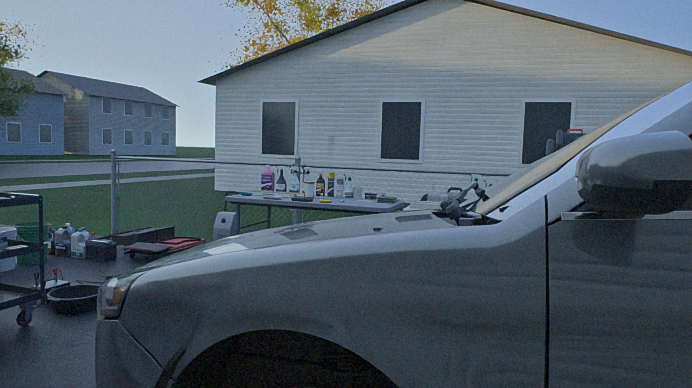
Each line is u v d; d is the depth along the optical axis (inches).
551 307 34.51
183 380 51.30
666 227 33.68
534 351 35.06
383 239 41.15
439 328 37.22
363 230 45.88
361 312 39.01
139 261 197.87
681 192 25.82
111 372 50.75
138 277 50.00
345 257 40.73
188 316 45.19
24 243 128.54
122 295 49.58
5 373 99.34
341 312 39.48
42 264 126.58
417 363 37.49
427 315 37.43
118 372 49.95
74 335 120.32
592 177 29.42
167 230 229.74
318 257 41.64
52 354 109.13
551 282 34.90
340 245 41.98
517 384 35.39
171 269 47.83
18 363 104.04
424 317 37.52
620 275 33.63
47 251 193.20
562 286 34.58
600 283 33.87
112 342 50.58
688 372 31.92
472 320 36.36
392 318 38.30
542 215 37.02
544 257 35.60
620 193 28.01
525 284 35.41
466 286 36.70
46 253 192.24
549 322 34.65
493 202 47.43
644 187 26.70
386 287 38.67
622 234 34.43
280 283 41.86
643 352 32.81
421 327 37.66
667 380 32.30
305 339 57.87
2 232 126.81
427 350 37.46
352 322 39.19
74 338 118.49
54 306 135.55
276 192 183.02
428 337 37.50
